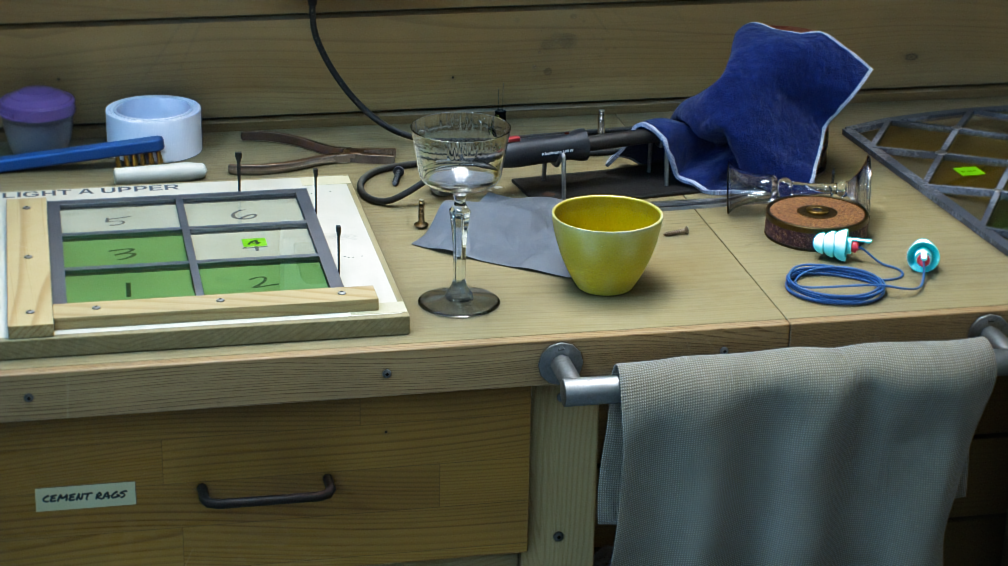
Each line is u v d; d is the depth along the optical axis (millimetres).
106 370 1890
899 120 2522
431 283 2080
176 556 2001
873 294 2048
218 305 1942
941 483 1992
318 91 2500
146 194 2239
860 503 2003
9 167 2342
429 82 2522
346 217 2188
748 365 1929
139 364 1897
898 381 1948
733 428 1934
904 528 2007
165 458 1965
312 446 1989
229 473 1982
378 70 2505
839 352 1953
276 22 2462
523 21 2519
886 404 1957
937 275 2121
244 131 2456
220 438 1968
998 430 2841
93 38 2427
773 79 2305
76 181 2328
